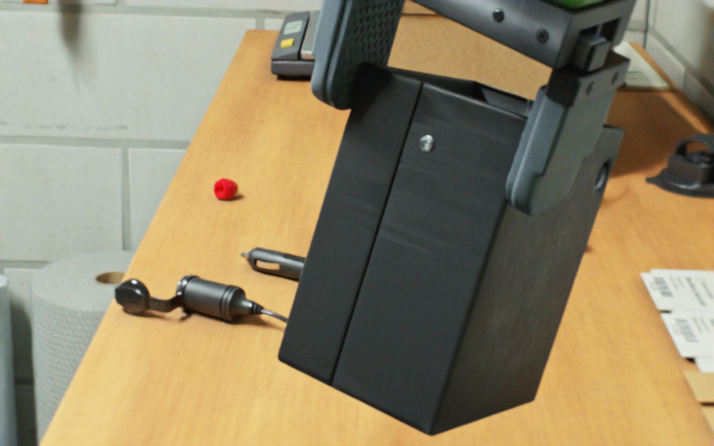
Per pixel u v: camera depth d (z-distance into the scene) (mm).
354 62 506
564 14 424
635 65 1861
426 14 1302
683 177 1328
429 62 1316
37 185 2188
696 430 848
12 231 2217
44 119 2151
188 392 881
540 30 431
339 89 506
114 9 2088
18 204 2201
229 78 1745
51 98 2139
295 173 1352
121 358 928
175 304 990
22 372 2302
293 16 1978
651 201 1293
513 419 856
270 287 1059
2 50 2116
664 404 881
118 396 873
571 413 866
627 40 2068
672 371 930
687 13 1799
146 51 2107
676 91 1731
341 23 489
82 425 834
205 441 819
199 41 2098
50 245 2222
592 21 438
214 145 1442
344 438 826
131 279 993
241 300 981
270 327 985
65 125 2153
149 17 2089
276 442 820
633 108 1644
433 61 1316
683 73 1810
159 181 2178
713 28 1660
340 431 835
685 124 1576
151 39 2100
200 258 1117
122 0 2083
